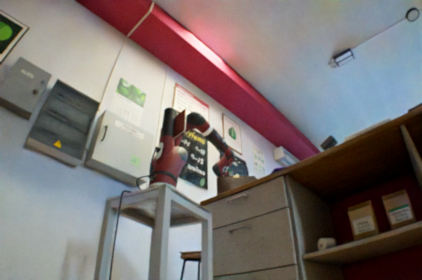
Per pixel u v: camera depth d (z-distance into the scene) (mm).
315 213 1369
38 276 1124
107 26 2352
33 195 1293
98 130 1709
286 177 1278
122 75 2254
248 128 3717
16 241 1118
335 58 2910
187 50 2693
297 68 3183
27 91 1411
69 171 1532
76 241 1377
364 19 2558
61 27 1905
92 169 1669
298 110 3839
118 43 2380
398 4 2356
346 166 1233
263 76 3299
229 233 1348
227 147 1846
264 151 3803
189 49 2684
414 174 1304
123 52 2385
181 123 1426
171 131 1437
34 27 1695
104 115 1770
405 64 3040
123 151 1773
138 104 2264
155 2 2446
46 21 1803
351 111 3854
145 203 1050
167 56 2749
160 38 2557
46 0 1869
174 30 2494
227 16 2606
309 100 3661
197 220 1251
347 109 3817
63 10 1984
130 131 1897
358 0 2378
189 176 2362
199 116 1725
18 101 1343
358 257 1196
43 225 1268
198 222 1256
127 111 2130
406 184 1317
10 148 1285
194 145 2608
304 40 2837
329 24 2646
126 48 2442
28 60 1572
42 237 1235
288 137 4010
